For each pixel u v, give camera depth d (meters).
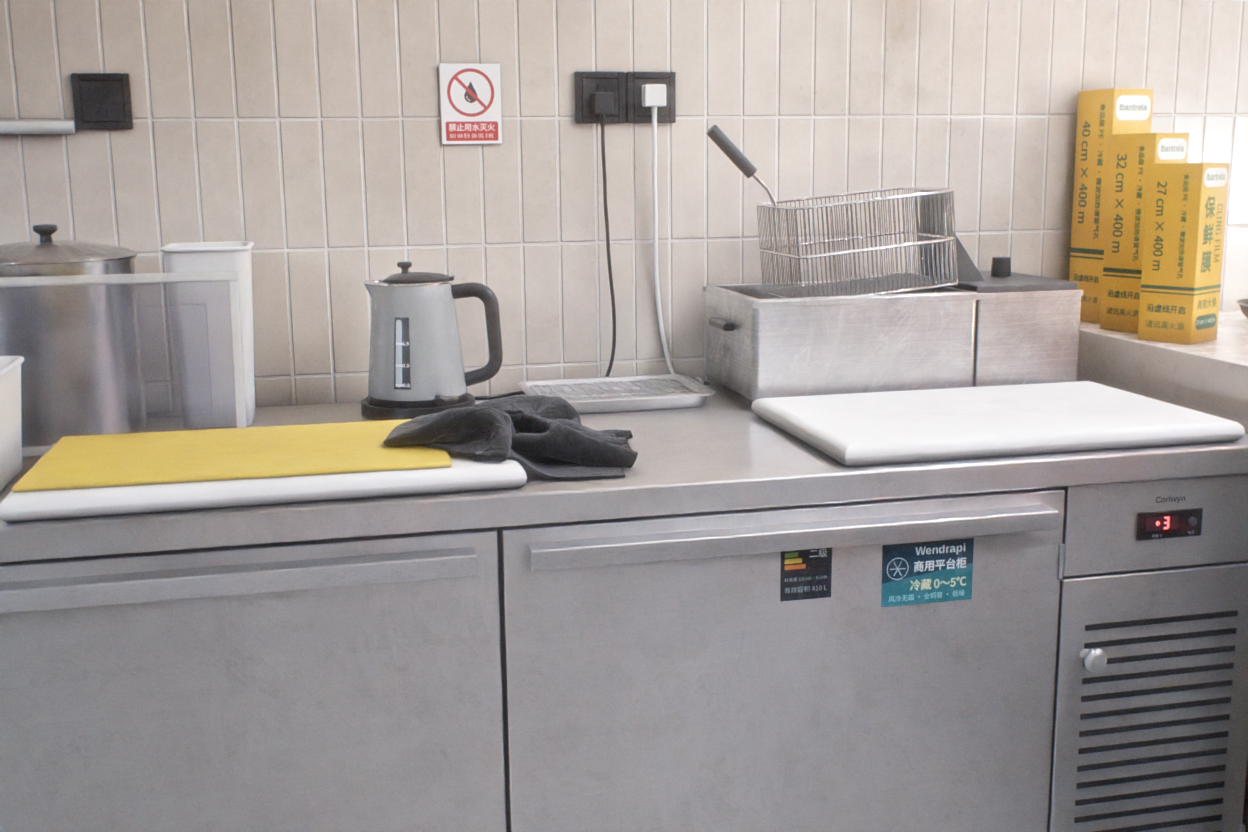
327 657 1.598
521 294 2.301
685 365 2.390
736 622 1.710
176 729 1.573
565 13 2.232
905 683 1.781
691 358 2.392
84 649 1.533
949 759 1.818
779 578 1.712
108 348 1.921
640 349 2.366
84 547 1.504
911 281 2.158
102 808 1.570
